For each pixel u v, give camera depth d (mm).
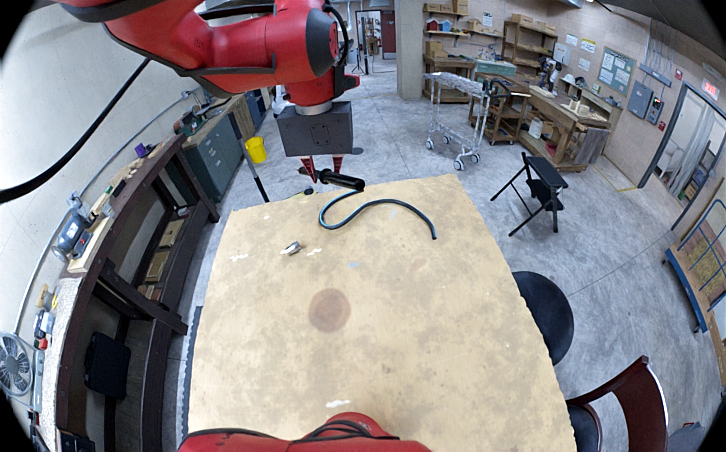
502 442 308
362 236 734
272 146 3208
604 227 1741
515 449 287
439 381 434
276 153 3040
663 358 664
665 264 1229
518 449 285
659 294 1060
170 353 1240
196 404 383
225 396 411
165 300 1242
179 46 117
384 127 3300
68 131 635
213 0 2152
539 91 2152
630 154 2178
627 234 1625
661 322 882
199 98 2562
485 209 2045
